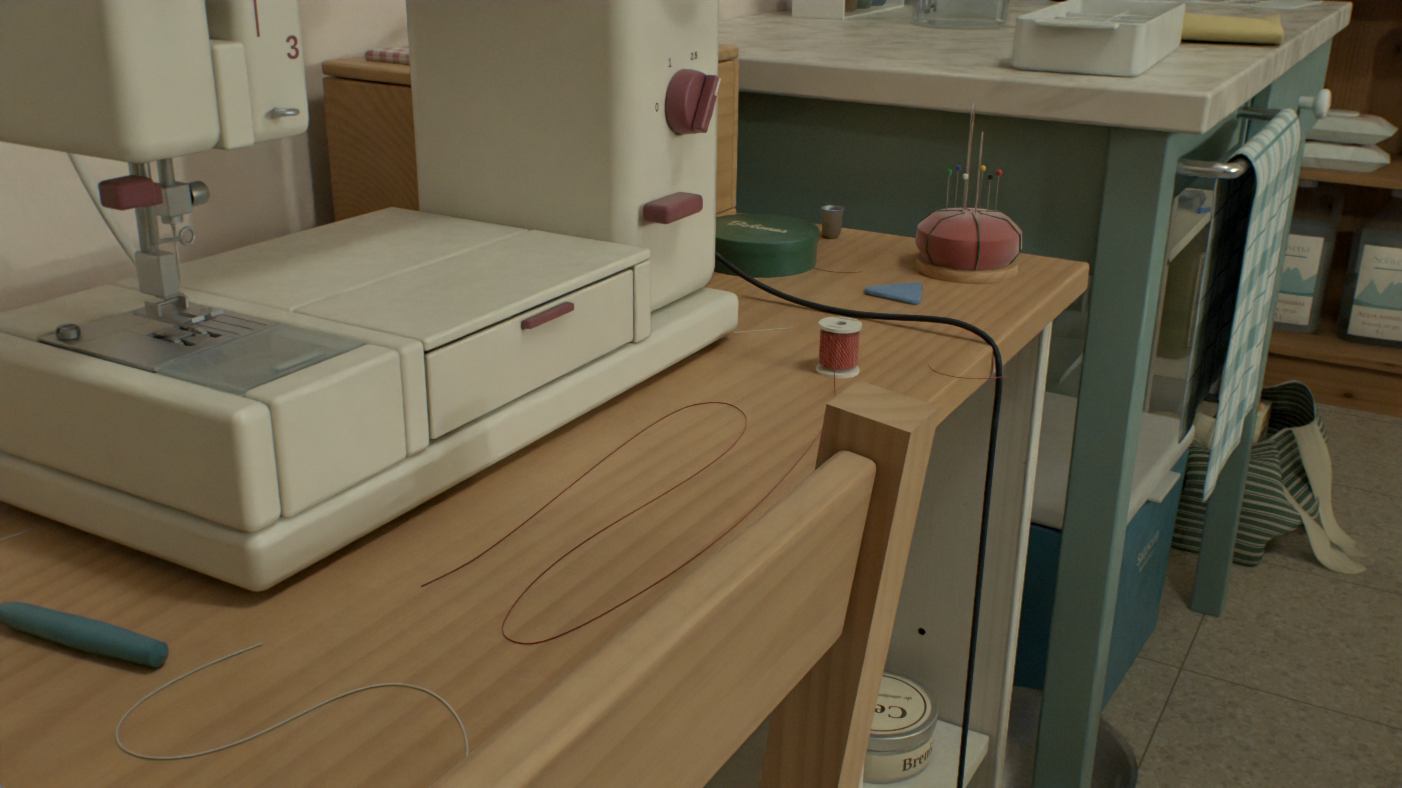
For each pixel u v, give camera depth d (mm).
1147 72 1036
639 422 662
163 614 483
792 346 776
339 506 511
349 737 415
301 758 405
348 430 507
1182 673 1873
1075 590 1115
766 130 1140
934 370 739
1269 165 1073
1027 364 981
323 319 559
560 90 677
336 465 505
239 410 463
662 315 729
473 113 709
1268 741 1726
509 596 498
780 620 416
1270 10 1598
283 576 492
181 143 465
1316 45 1458
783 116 1128
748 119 1146
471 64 700
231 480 470
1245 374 1199
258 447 469
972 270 907
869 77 1053
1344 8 1659
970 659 853
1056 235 1042
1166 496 1814
